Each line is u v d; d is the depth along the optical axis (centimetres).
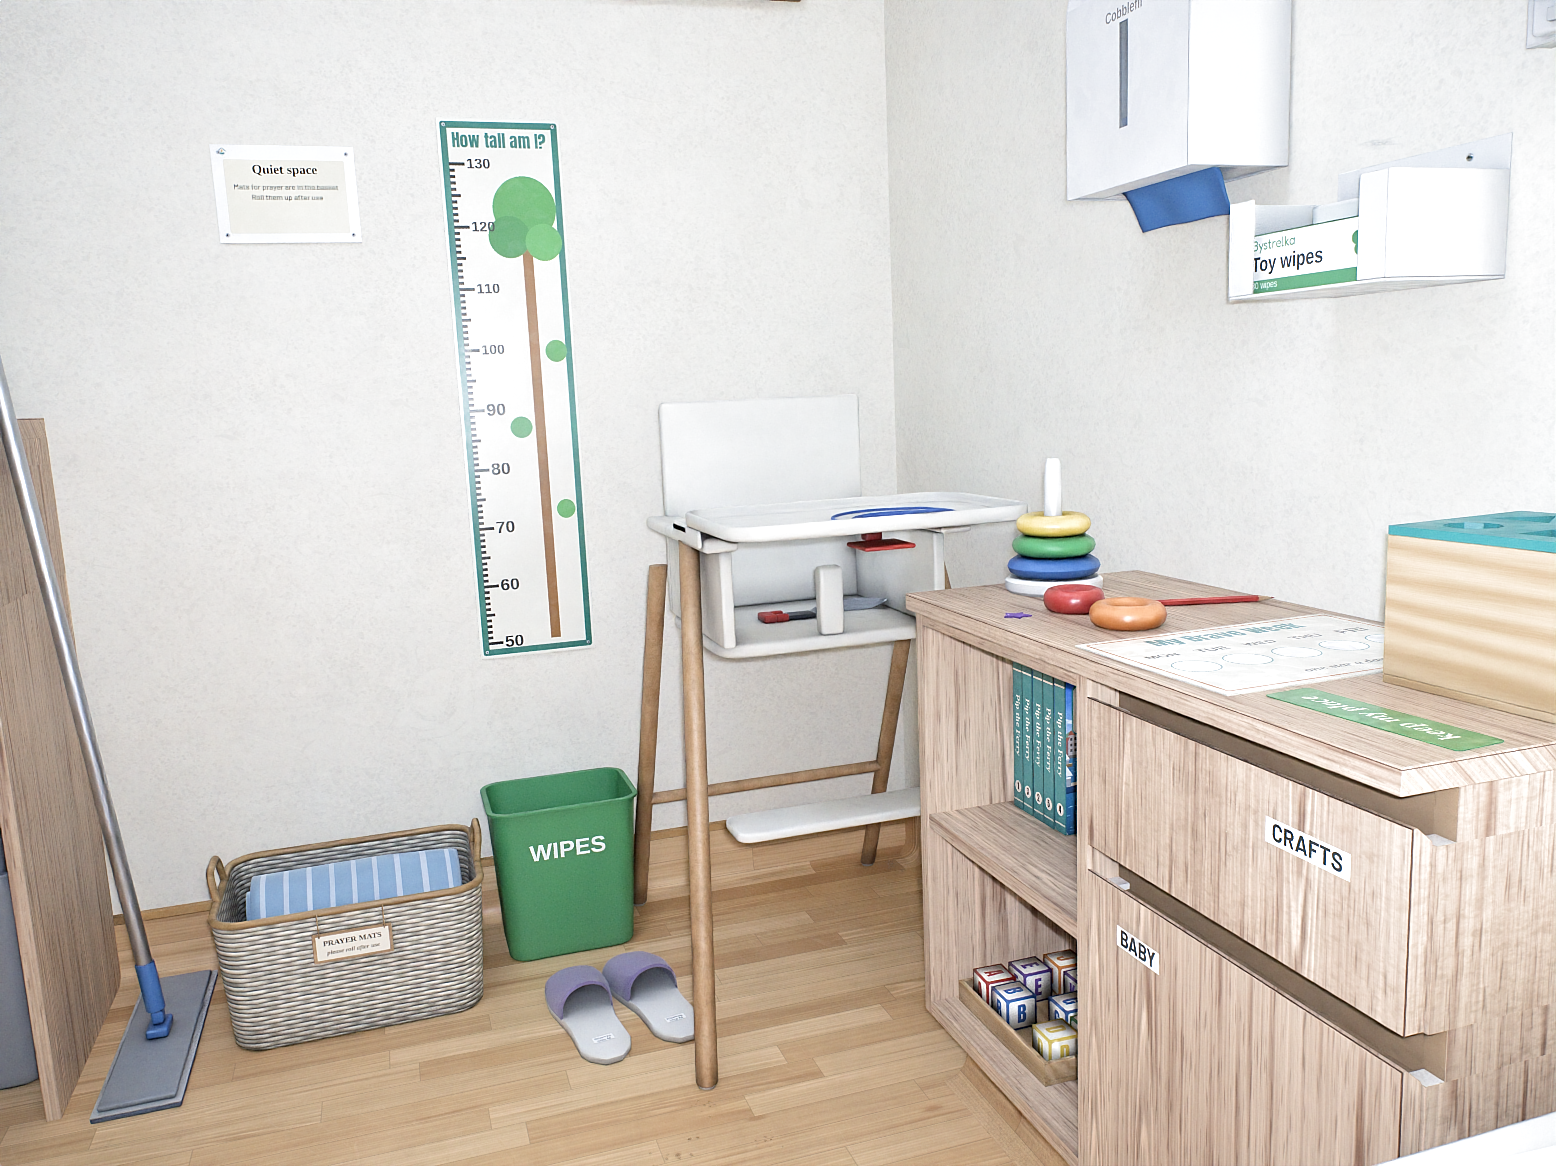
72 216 180.8
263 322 191.0
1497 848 79.7
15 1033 166.0
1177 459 147.6
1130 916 109.2
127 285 184.3
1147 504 154.2
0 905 162.4
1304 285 109.1
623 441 211.5
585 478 210.3
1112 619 119.6
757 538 144.7
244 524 194.2
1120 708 108.5
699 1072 159.9
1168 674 101.4
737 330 215.1
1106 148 134.7
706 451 193.8
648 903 219.1
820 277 218.6
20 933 154.9
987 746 152.2
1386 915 80.1
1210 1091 100.2
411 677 205.8
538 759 214.6
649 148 205.9
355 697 203.3
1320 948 86.3
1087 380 164.6
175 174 184.3
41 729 167.1
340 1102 160.5
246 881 195.1
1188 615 126.6
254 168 187.3
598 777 213.8
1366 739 82.2
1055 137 166.7
